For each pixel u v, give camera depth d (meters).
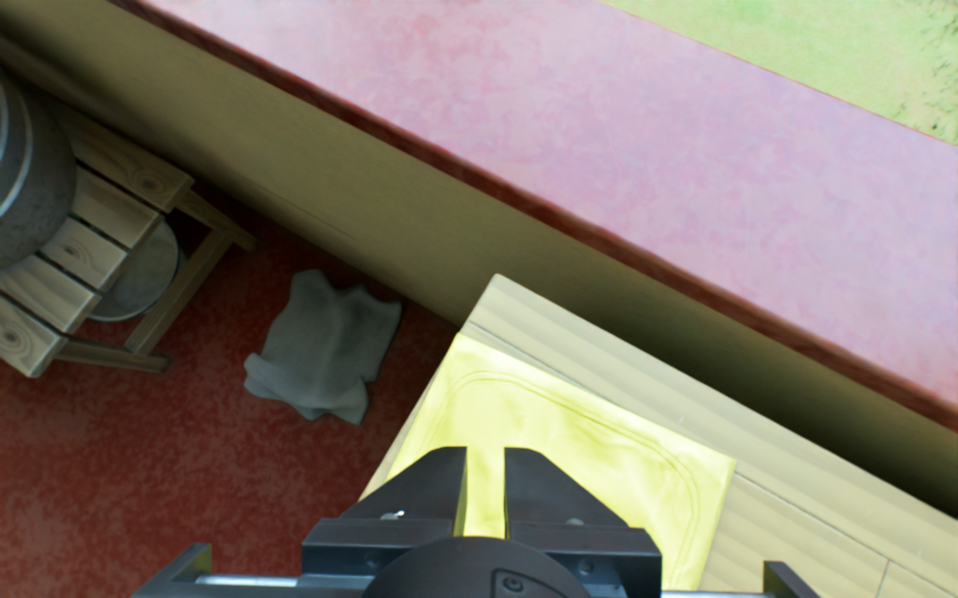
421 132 0.366
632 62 0.374
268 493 1.202
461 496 0.151
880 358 0.305
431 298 1.103
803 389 0.420
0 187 0.796
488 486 0.340
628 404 0.353
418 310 1.312
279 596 0.095
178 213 1.428
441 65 0.381
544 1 0.394
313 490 1.199
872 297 0.316
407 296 1.302
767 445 0.341
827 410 0.434
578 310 0.570
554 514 0.131
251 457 1.228
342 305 1.280
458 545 0.088
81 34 0.666
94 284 0.911
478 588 0.075
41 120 0.913
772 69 1.465
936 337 0.307
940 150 0.341
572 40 0.382
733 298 0.322
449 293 0.924
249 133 0.656
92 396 1.291
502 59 0.380
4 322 0.898
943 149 0.342
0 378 1.316
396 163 0.460
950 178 0.335
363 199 0.644
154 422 1.264
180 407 1.271
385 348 1.280
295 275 1.339
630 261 0.351
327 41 0.393
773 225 0.332
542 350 0.367
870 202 0.333
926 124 1.391
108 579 1.167
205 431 1.251
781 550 0.323
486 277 0.664
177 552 1.176
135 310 1.349
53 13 0.646
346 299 1.283
